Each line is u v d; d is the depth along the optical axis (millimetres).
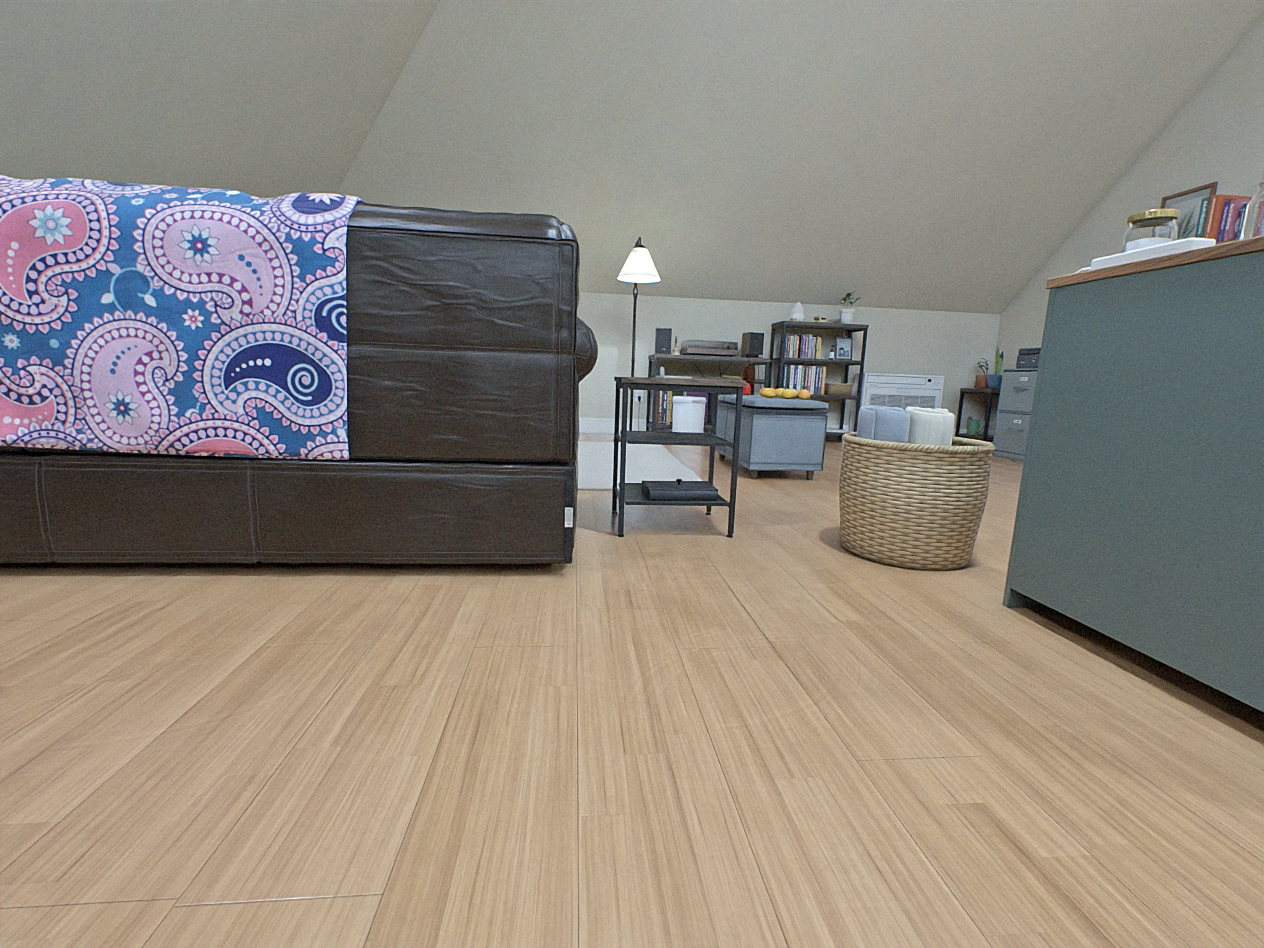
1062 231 4561
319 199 1310
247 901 556
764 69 3466
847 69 3484
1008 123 3804
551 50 3336
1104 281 1140
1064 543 1221
